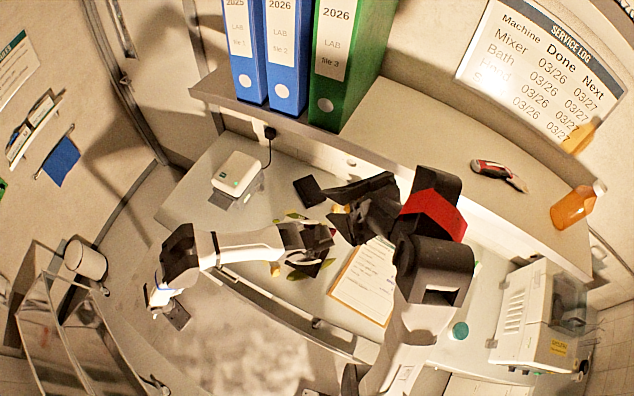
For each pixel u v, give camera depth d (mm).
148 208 1771
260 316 682
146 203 1790
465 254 224
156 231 1691
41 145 751
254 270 776
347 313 740
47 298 663
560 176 470
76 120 971
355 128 442
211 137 1294
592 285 653
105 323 1084
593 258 559
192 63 831
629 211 341
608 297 621
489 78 404
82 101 953
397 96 508
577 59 233
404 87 531
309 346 655
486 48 353
